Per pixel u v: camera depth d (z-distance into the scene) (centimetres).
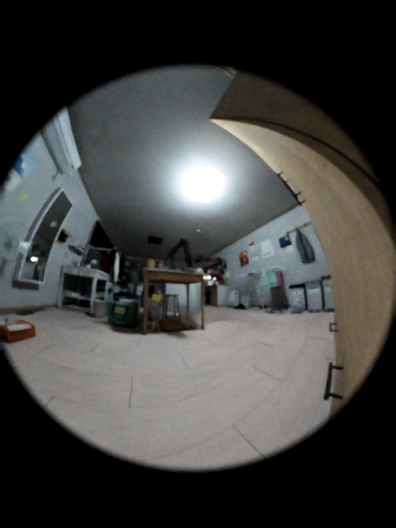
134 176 116.6
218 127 52.9
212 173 121.5
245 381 27.3
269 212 186.4
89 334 54.9
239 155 85.4
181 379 32.9
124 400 15.1
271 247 212.8
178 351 60.9
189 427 9.2
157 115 37.3
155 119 41.5
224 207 195.4
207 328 113.0
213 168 112.6
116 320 92.6
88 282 182.1
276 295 189.1
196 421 11.3
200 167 112.4
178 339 82.1
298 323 73.4
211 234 307.4
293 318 92.9
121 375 27.8
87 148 45.3
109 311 93.1
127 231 274.8
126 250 415.1
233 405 16.1
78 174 71.7
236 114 12.2
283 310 145.8
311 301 98.6
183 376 35.2
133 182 127.5
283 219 177.8
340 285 16.1
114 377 24.9
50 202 44.1
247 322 120.8
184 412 14.9
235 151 80.9
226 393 22.6
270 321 106.2
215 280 405.8
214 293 326.5
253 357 44.9
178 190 156.6
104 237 237.8
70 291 104.9
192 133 62.7
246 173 111.6
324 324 46.6
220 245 380.3
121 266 190.6
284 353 38.2
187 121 47.7
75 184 76.7
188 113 38.3
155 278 103.2
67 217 88.1
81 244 143.9
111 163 82.8
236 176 120.8
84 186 98.1
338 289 19.3
